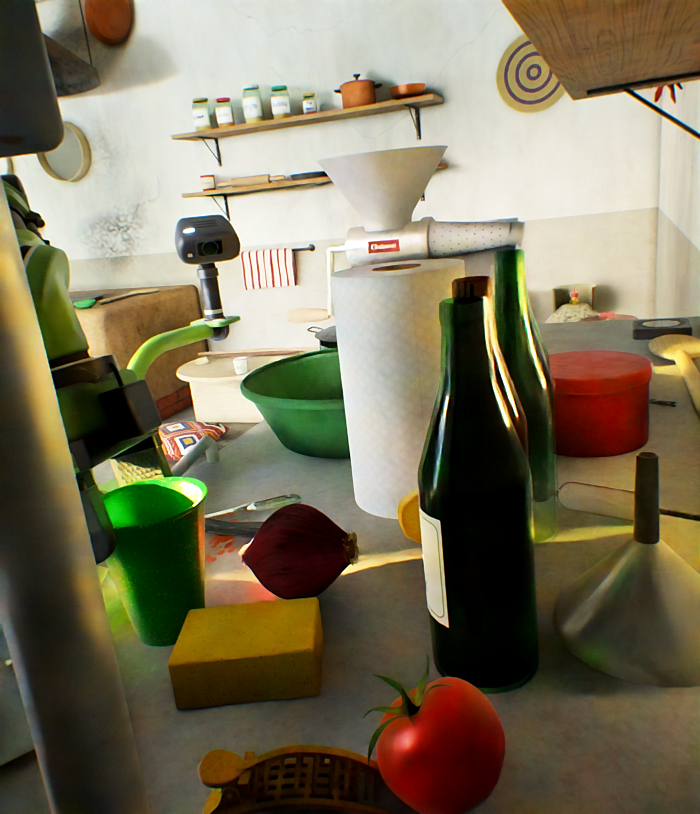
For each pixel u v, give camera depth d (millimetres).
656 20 659
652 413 879
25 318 187
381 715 419
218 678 435
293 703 437
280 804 349
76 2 4037
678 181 2220
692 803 344
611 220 3451
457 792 327
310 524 523
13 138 172
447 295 614
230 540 660
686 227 1918
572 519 630
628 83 1121
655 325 1271
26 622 201
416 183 1219
